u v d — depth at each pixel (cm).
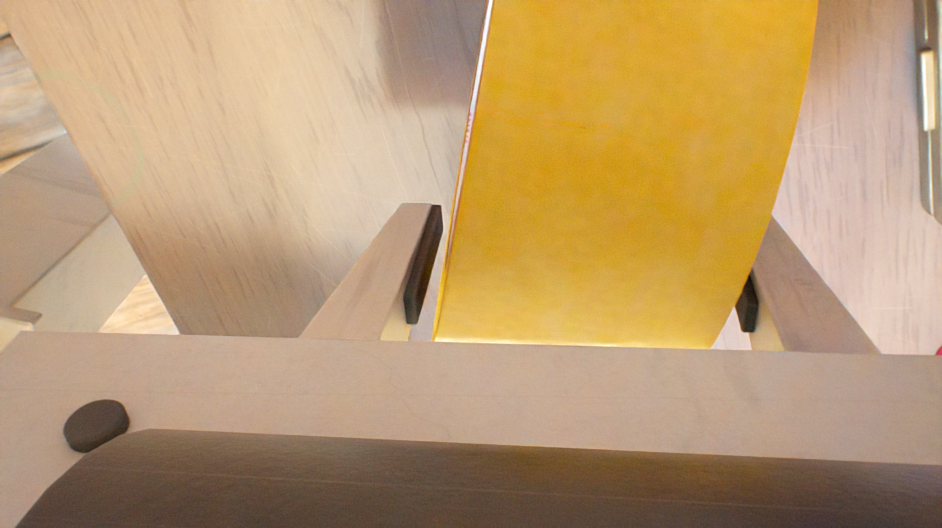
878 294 26.4
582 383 7.9
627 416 7.5
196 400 8.1
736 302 13.2
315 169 25.2
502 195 11.9
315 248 26.6
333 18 22.9
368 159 25.0
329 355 8.6
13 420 8.1
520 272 12.7
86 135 25.0
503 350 8.4
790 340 11.1
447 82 23.6
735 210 11.9
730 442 7.1
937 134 22.3
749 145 11.6
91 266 59.9
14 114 107.4
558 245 12.3
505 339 13.9
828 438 7.1
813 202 24.9
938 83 21.5
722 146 11.6
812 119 23.6
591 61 11.4
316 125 24.5
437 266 26.7
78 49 23.7
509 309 13.2
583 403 7.7
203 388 8.3
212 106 24.4
